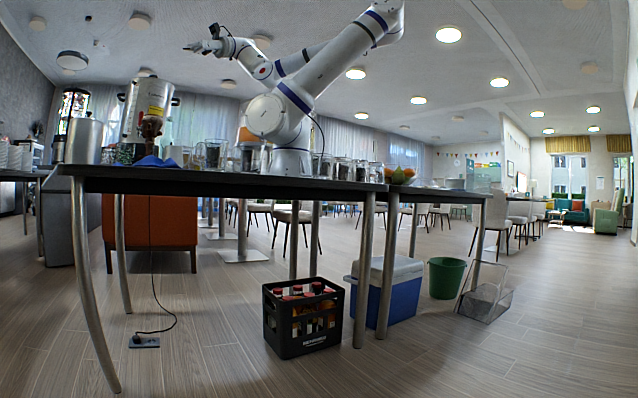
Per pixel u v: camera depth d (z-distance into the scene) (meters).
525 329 1.055
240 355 0.935
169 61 4.393
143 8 2.529
